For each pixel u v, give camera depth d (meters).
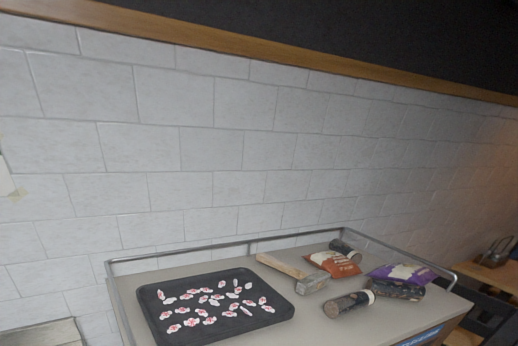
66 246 0.715
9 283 0.704
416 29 0.806
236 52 0.625
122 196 0.706
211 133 0.715
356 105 0.864
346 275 0.883
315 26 0.679
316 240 1.160
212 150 0.742
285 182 0.913
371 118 0.920
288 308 0.686
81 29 0.504
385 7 0.729
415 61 0.868
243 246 0.993
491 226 1.943
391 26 0.767
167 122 0.655
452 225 1.656
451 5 0.812
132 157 0.664
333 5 0.670
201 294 0.728
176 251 0.833
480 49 0.960
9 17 0.460
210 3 0.565
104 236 0.744
